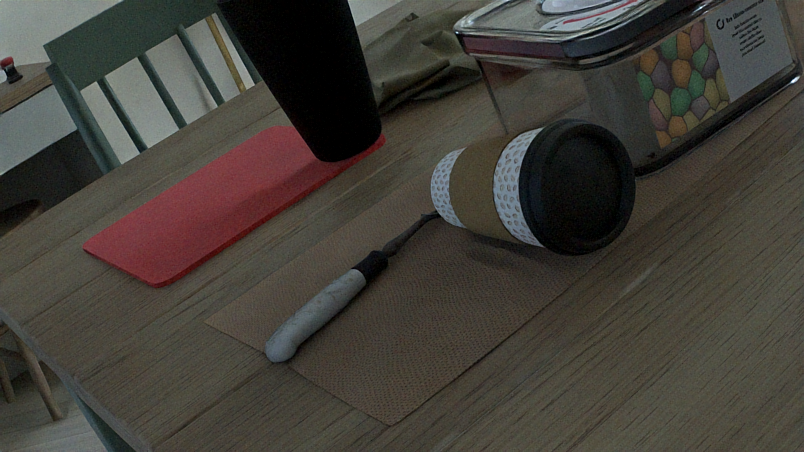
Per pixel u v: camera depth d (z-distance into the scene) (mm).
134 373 597
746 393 362
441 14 938
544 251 523
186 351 595
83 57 1340
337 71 735
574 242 480
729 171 517
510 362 447
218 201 812
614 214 497
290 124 944
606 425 381
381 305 544
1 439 2511
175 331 628
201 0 1437
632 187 497
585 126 481
